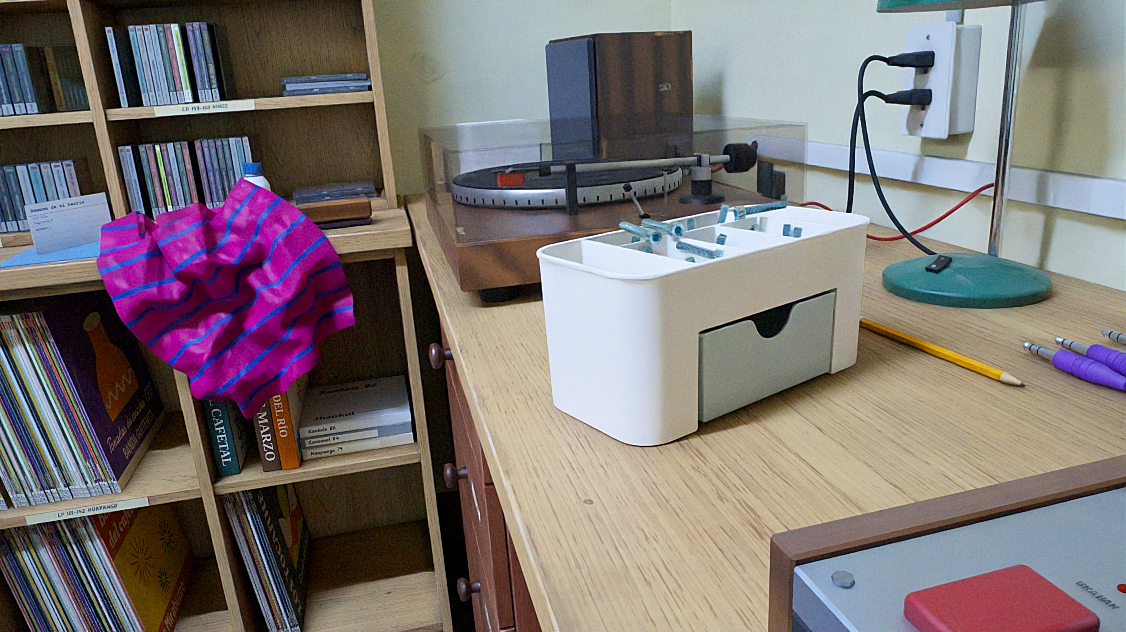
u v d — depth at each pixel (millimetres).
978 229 842
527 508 391
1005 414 459
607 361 444
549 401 518
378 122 1332
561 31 1551
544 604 324
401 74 1499
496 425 487
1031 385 496
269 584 1356
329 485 1686
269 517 1382
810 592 187
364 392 1446
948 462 409
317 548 1670
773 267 468
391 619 1432
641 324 423
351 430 1333
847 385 514
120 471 1261
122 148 1261
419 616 1436
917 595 171
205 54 1253
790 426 461
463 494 1188
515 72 1551
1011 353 551
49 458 1204
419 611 1450
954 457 414
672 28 1599
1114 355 504
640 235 500
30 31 1323
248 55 1418
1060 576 183
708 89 1468
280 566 1372
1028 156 764
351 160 1513
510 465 435
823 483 397
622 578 332
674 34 1290
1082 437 426
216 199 1318
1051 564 188
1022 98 761
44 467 1207
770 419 472
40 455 1201
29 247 1229
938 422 454
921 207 928
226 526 1301
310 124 1477
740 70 1333
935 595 171
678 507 383
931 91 827
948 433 440
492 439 469
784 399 499
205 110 1267
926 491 383
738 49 1330
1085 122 696
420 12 1477
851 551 199
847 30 1024
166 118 1413
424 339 1657
